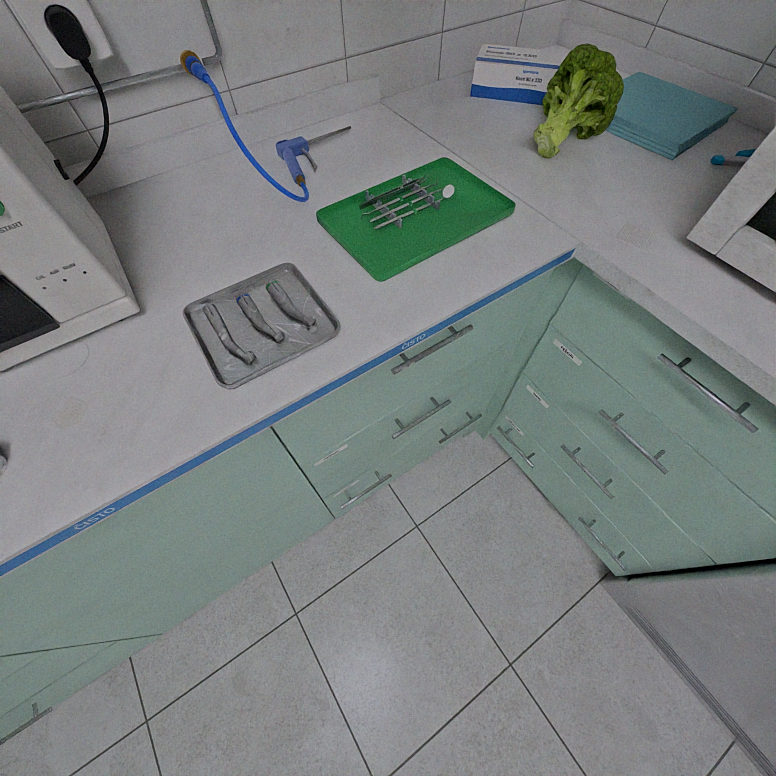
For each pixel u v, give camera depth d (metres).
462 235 0.571
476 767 0.923
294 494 0.784
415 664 1.032
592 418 0.813
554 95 0.689
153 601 0.773
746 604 0.663
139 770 0.925
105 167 0.638
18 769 0.926
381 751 0.940
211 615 1.096
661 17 0.806
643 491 0.794
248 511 0.710
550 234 0.591
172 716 0.979
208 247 0.584
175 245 0.587
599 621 1.078
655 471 0.735
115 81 0.568
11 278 0.390
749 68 0.735
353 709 0.983
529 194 0.646
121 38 0.551
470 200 0.632
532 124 0.772
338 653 1.047
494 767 0.922
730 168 0.683
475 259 0.563
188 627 1.081
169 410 0.436
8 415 0.435
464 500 1.261
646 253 0.566
